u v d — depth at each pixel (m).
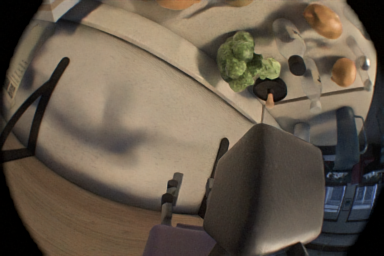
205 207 0.364
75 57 0.188
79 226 0.084
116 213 0.184
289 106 0.431
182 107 0.354
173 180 0.143
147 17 0.254
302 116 0.442
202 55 0.349
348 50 0.078
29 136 0.100
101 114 0.240
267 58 0.279
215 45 0.315
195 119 0.374
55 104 0.165
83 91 0.213
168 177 0.318
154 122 0.310
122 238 0.121
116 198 0.239
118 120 0.262
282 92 0.357
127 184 0.260
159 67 0.323
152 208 0.284
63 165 0.171
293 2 0.098
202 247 0.056
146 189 0.284
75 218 0.092
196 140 0.371
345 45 0.077
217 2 0.181
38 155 0.122
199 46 0.337
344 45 0.080
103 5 0.174
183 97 0.357
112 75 0.254
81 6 0.126
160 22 0.271
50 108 0.155
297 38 0.123
